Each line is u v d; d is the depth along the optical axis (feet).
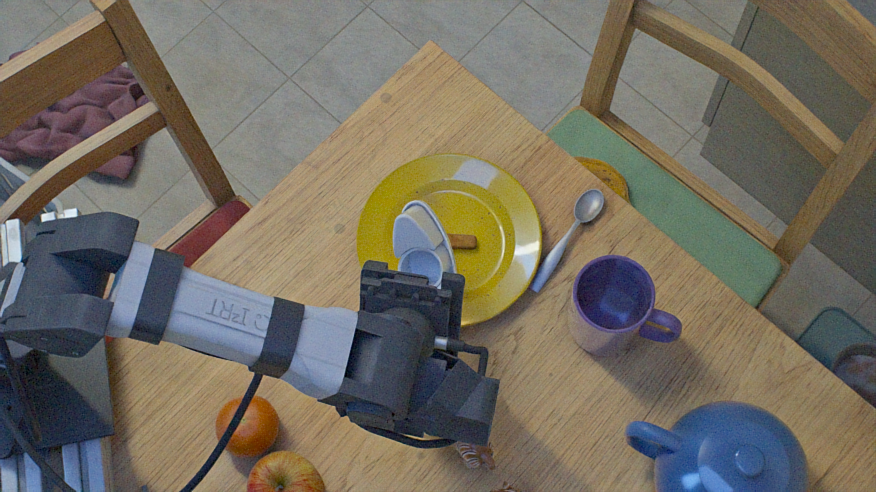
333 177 4.695
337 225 4.630
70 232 3.122
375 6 7.706
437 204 4.627
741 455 3.846
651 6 5.114
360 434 4.368
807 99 6.049
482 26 7.639
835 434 4.321
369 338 3.251
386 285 3.705
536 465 4.315
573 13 7.651
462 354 4.453
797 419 4.342
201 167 5.434
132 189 7.344
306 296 4.542
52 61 4.489
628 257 4.557
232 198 5.774
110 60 4.691
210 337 3.088
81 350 3.168
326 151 4.731
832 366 6.734
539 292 4.522
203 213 5.794
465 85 4.807
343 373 3.184
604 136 5.741
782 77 6.069
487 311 4.443
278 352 3.132
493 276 4.524
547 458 4.322
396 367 3.242
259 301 3.148
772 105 5.033
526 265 4.499
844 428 4.327
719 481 3.907
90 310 2.967
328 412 4.397
